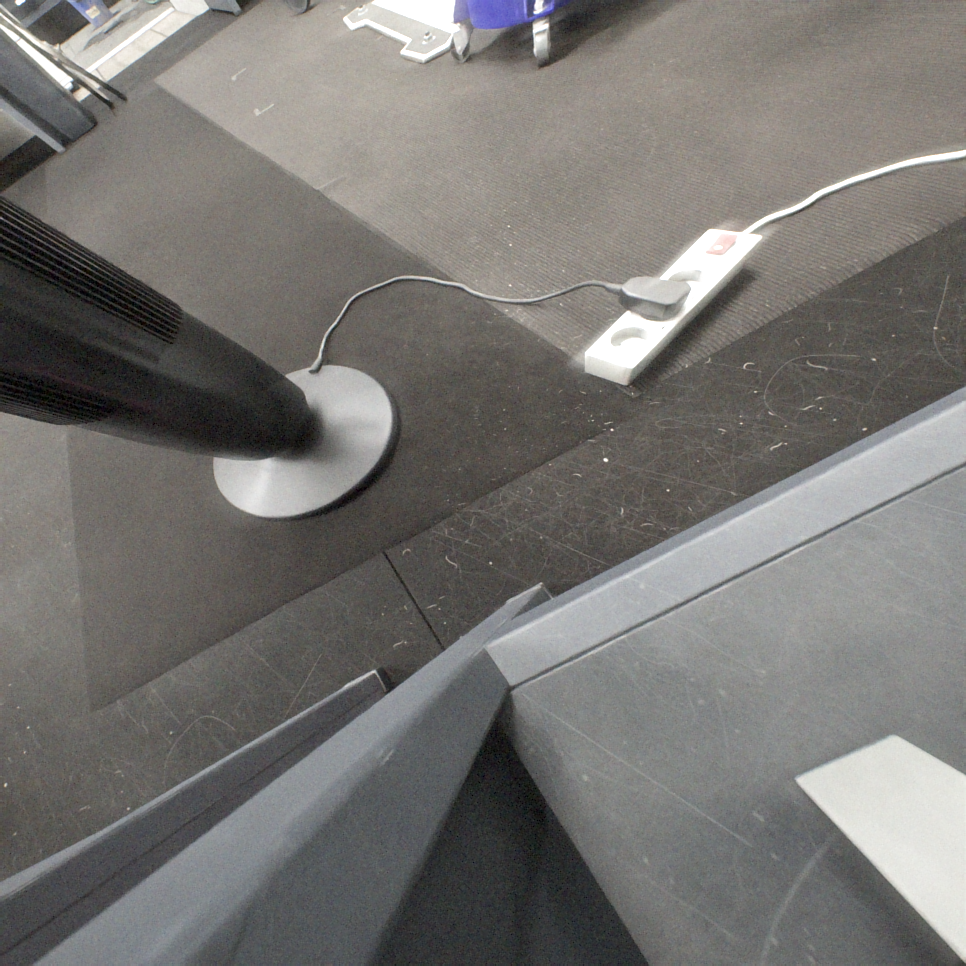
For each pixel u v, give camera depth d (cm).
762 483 30.1
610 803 9.3
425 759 6.2
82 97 199.7
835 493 10.5
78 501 56.8
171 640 41.3
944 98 38.5
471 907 8.1
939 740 8.1
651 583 11.0
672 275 35.6
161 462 54.4
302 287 61.2
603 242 45.0
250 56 127.2
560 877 11.0
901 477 10.1
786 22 50.5
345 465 40.8
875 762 7.9
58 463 63.6
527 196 52.8
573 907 10.5
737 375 34.1
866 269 34.4
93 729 40.4
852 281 34.3
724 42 52.9
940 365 29.5
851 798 7.4
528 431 38.0
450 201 58.0
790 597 9.9
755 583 10.2
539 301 43.3
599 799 9.4
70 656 45.5
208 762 35.0
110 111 163.8
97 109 174.4
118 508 53.2
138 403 25.0
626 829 9.1
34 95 146.7
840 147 40.0
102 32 279.1
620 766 9.6
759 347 34.5
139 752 37.6
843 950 7.4
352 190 68.9
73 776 38.9
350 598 37.2
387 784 5.2
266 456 37.5
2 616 52.4
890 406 29.5
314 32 115.4
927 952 7.1
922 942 7.2
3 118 189.4
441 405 42.7
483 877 8.9
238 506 44.0
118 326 23.0
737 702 9.4
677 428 33.9
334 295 57.6
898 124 38.9
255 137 95.1
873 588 9.4
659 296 31.8
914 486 10.0
